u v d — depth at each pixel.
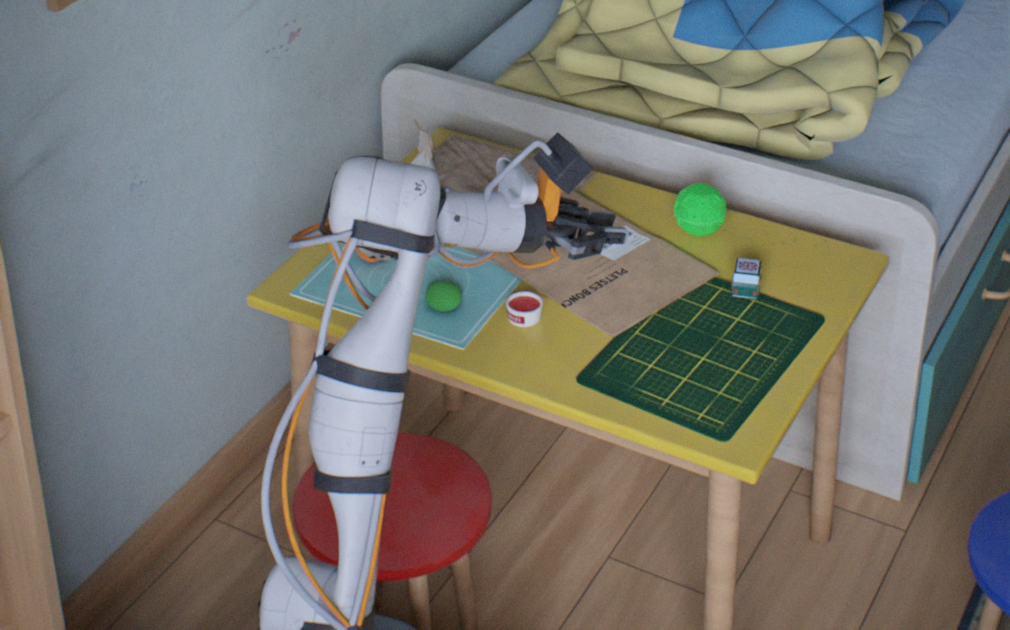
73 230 2.319
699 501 2.779
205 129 2.538
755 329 2.320
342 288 2.398
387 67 2.981
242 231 2.691
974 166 2.858
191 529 2.718
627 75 2.861
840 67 2.711
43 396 2.343
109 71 2.310
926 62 3.070
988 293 2.933
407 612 2.569
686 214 2.485
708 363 2.256
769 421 2.162
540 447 2.889
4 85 2.134
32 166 2.215
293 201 2.806
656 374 2.236
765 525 2.732
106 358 2.451
